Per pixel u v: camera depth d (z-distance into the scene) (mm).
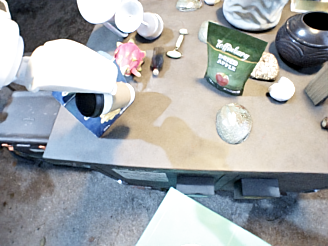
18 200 1365
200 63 581
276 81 522
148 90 551
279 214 1148
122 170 708
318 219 1109
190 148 456
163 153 457
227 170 422
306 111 468
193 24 678
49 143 502
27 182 1428
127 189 1335
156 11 744
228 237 482
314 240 1063
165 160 449
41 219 1282
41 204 1334
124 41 670
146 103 530
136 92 552
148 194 1305
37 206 1329
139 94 547
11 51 171
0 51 164
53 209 1309
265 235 1102
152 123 499
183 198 545
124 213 1258
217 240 482
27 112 1016
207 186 683
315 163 404
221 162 432
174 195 552
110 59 390
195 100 518
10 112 1031
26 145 952
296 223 1112
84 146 487
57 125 528
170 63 593
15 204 1351
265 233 1107
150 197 1291
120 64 506
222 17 685
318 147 420
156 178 809
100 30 722
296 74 527
